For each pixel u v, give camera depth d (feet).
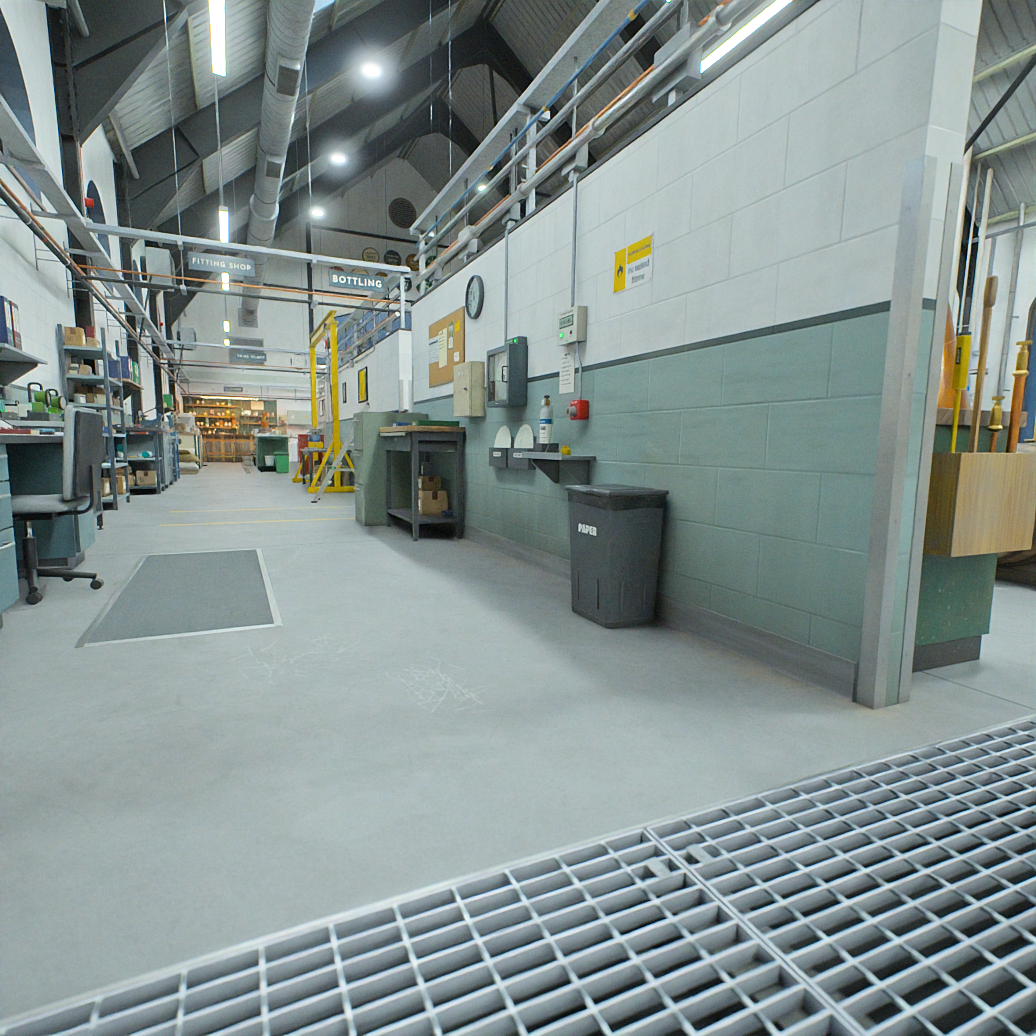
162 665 6.846
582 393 10.508
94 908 3.332
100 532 16.442
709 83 7.555
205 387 73.902
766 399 6.931
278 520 19.369
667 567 8.623
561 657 7.226
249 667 6.802
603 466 10.003
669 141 8.264
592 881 3.549
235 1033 2.666
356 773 4.656
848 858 3.794
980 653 7.633
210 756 4.894
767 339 6.890
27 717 5.570
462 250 15.846
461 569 12.193
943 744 5.290
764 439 6.978
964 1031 2.720
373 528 17.844
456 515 16.089
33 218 15.892
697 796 4.414
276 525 18.218
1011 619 9.185
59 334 20.345
